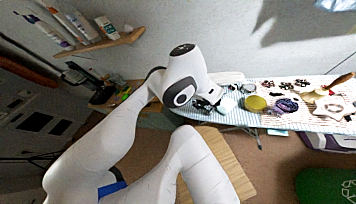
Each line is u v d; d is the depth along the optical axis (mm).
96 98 888
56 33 597
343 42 475
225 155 522
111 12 539
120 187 263
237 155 1072
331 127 368
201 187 192
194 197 197
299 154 957
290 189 841
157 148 1332
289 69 646
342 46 490
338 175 622
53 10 501
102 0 499
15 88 1302
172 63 205
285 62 610
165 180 214
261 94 516
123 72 987
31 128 1401
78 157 179
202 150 238
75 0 519
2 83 1219
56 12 510
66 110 1776
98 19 456
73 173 177
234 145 1135
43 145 1539
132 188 226
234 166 486
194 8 463
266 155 1013
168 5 470
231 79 496
